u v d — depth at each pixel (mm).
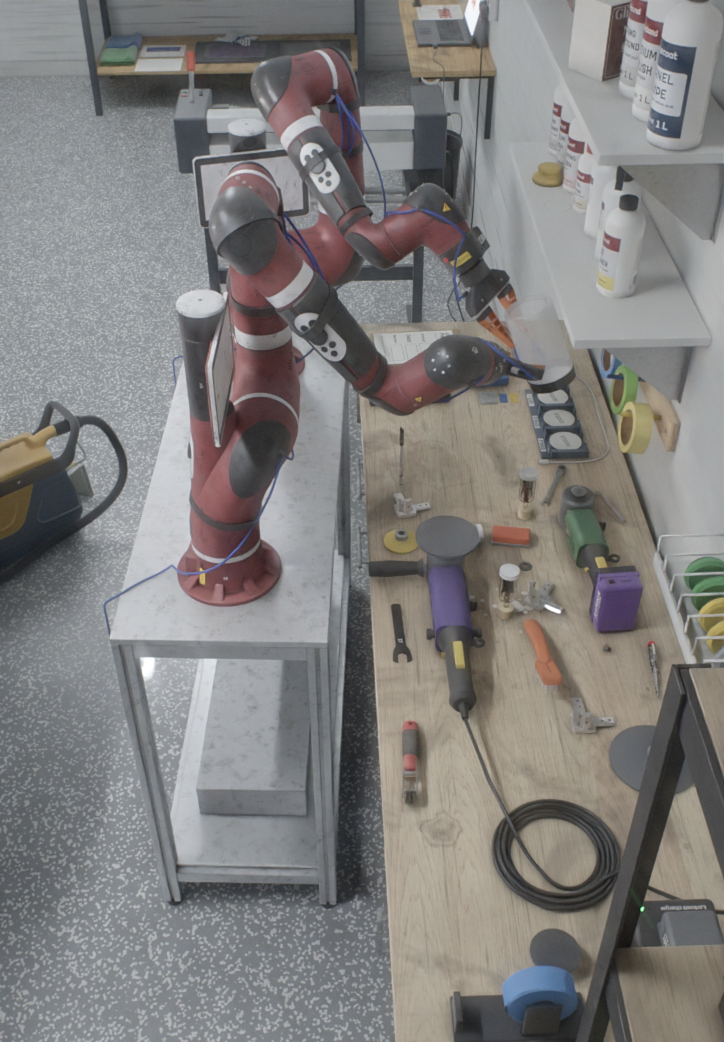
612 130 1900
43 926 2723
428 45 4745
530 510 2434
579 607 2246
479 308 2249
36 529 3668
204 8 6881
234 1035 2521
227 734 2840
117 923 2728
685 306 2136
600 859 1810
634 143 1858
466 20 4904
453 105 6118
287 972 2632
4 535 3597
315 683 2222
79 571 3666
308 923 2725
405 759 1938
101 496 3955
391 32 7004
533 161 2641
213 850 2705
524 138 3949
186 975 2628
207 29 6960
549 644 2171
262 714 2888
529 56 3814
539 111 3659
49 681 3311
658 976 1167
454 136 5467
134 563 2316
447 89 6399
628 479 2552
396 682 2101
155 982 2615
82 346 4699
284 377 2150
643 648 2162
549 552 2369
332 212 2264
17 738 3154
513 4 4109
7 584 3622
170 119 6555
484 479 2555
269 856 2692
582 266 2256
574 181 2480
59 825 2938
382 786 1926
